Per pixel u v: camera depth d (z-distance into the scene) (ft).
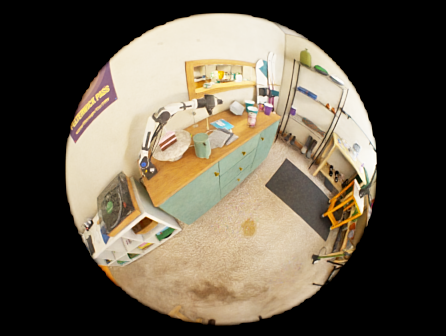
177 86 1.924
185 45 1.098
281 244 3.320
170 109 1.409
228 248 3.457
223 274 2.749
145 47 0.590
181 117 2.639
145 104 1.680
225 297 1.950
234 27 0.951
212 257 3.228
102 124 1.053
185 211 2.661
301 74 3.093
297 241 3.238
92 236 0.917
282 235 3.558
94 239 0.901
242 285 2.346
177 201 2.136
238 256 3.231
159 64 1.182
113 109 1.112
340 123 2.863
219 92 2.819
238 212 4.327
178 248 3.371
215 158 2.272
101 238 1.073
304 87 3.603
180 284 2.274
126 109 1.384
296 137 6.374
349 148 2.603
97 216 1.429
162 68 1.312
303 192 4.612
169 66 1.377
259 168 5.553
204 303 1.667
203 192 2.713
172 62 1.334
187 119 2.819
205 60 1.723
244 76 6.133
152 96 1.675
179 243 3.509
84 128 0.635
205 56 1.641
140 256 2.719
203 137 2.048
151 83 1.425
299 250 2.936
